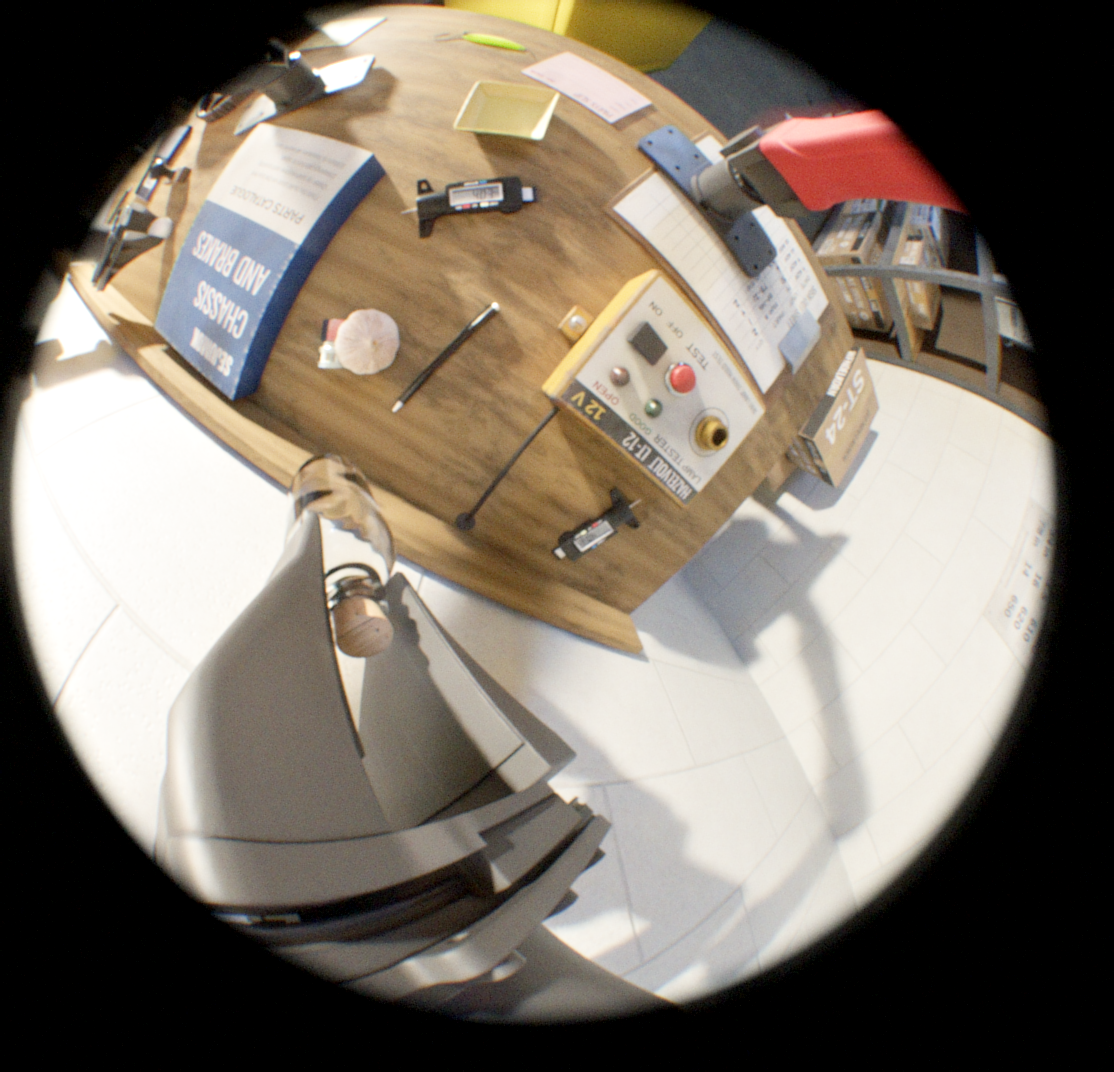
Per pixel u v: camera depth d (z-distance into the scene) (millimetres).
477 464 311
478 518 342
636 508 358
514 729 54
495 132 132
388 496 302
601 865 117
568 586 408
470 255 212
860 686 394
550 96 109
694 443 256
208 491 162
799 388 295
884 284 348
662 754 264
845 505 683
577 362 218
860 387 492
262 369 222
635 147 153
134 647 51
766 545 925
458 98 107
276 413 252
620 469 330
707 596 1050
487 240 206
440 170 160
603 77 91
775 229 186
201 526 141
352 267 198
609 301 243
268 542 186
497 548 365
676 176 161
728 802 223
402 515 295
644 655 440
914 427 462
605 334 206
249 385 215
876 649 404
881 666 365
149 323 130
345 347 197
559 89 106
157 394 145
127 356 106
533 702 244
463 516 336
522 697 242
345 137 110
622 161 164
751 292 232
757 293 232
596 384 224
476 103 111
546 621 337
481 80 93
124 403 99
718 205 163
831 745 366
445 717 59
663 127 126
